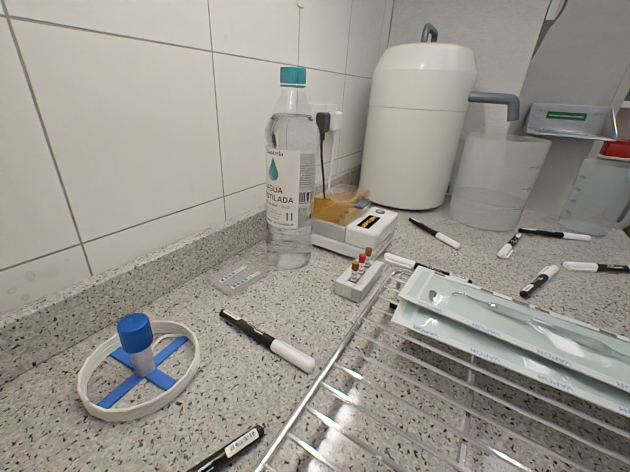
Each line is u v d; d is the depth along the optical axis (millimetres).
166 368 291
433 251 539
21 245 267
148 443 229
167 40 327
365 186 753
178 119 363
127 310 351
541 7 655
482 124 788
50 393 262
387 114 647
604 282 471
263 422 248
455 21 745
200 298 389
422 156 646
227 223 466
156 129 344
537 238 612
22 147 250
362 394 275
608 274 494
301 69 357
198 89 376
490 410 267
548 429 254
